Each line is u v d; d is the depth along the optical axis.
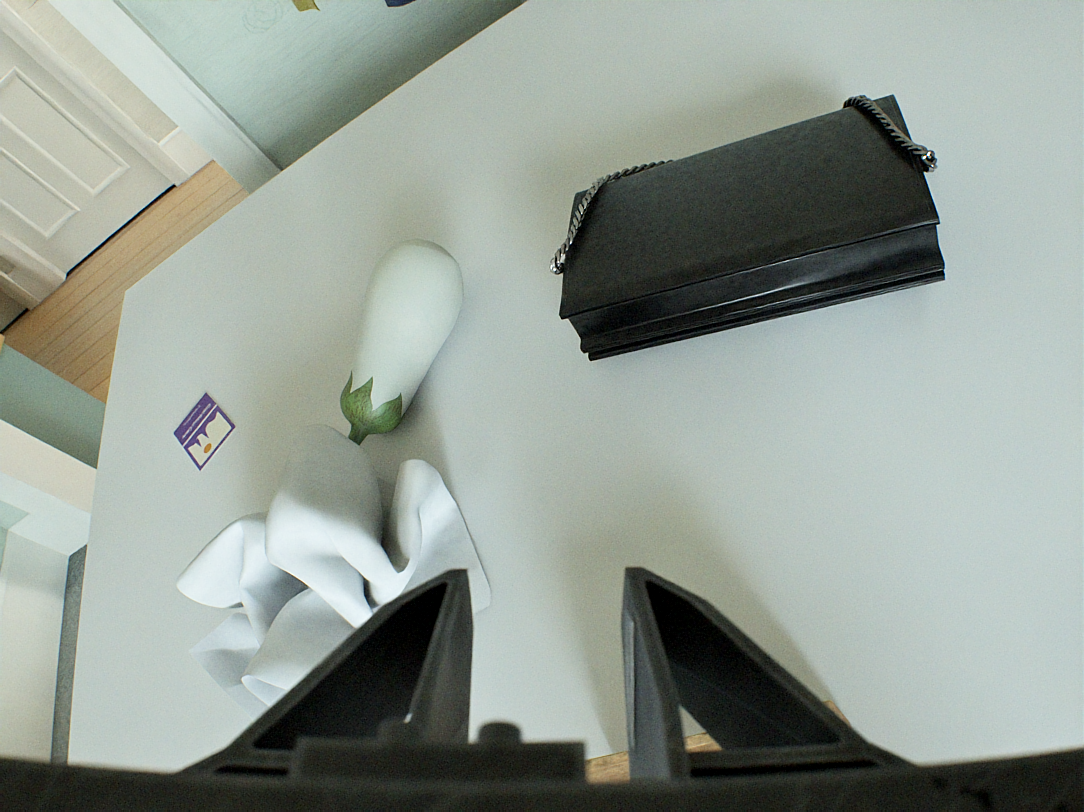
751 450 0.429
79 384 2.718
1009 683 0.310
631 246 0.468
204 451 0.685
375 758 0.055
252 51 1.333
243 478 0.639
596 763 0.315
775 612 0.377
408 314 0.547
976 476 0.362
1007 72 0.474
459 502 0.512
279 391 0.677
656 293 0.440
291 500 0.435
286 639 0.442
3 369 2.132
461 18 1.408
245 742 0.086
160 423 0.752
